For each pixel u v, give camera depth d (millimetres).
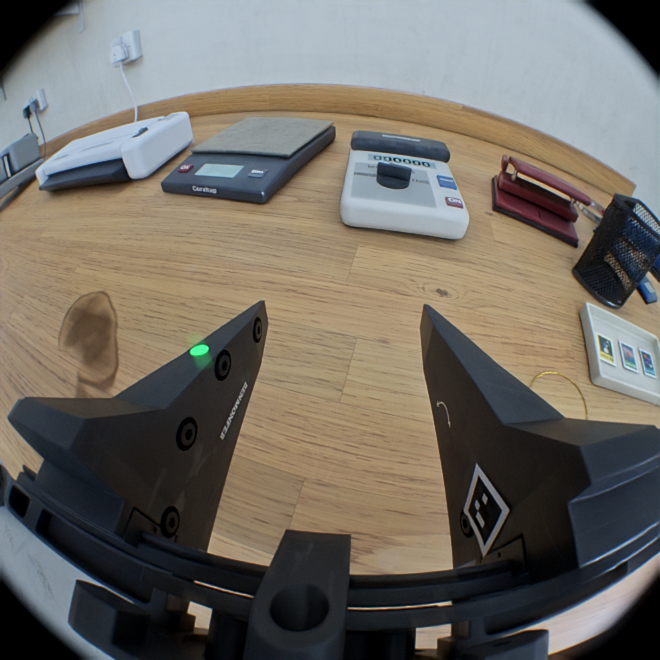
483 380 62
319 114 484
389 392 172
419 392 172
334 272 228
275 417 163
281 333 196
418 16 301
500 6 226
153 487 50
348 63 413
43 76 389
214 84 485
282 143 310
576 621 66
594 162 368
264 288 218
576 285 229
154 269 234
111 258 246
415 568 113
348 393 172
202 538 67
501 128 413
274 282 222
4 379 162
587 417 154
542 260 246
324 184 308
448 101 412
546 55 266
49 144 615
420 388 173
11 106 448
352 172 260
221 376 77
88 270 238
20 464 123
